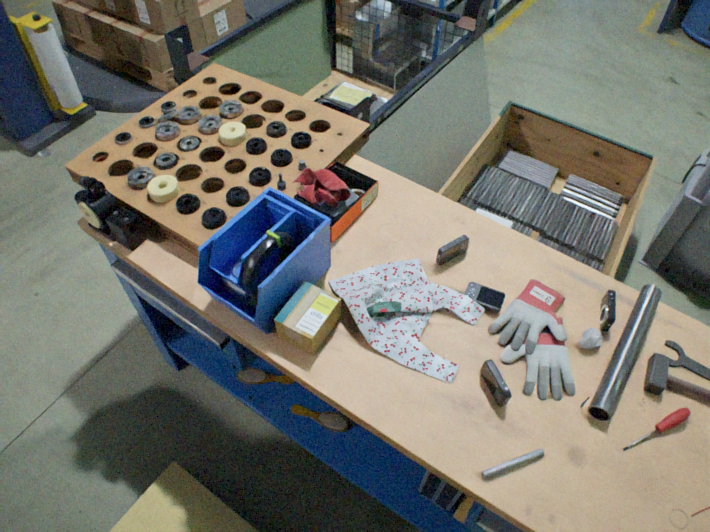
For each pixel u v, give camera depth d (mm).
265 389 1930
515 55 3854
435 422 1187
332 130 1733
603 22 4256
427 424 1184
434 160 2581
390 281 1425
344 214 1495
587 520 1050
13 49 2767
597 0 4528
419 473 1745
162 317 2060
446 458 1135
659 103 3522
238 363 1541
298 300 1289
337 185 1485
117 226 1415
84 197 1427
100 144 1683
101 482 1910
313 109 1805
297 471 1961
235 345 1451
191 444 2017
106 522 1820
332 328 1334
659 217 2824
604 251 2373
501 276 1450
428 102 2402
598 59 3863
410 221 1574
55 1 3481
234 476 1944
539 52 3894
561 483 1099
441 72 2427
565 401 1219
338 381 1248
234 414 2099
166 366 2226
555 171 2712
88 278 2511
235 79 1920
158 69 3258
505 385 1175
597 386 1243
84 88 3411
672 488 1087
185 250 1493
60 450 1980
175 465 1837
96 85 3431
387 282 1426
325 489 1921
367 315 1301
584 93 3563
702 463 1120
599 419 1184
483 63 2742
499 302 1364
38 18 2709
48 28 2775
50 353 2249
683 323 1357
